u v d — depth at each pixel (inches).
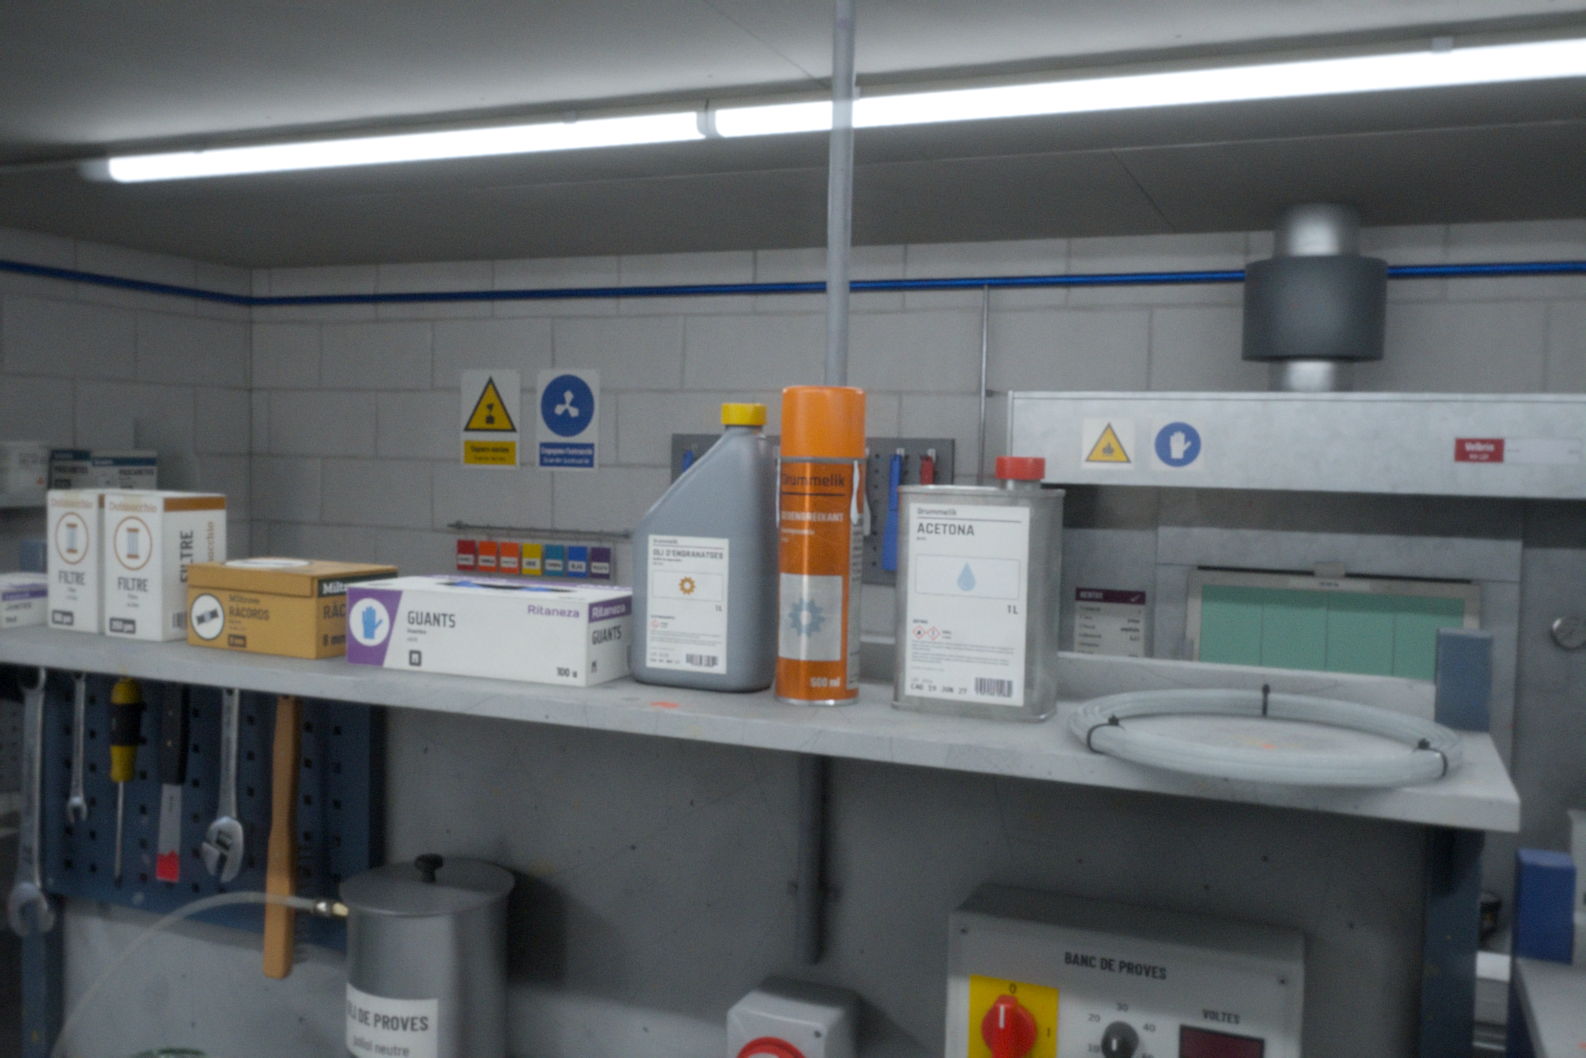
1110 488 123.87
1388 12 60.88
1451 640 39.05
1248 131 83.44
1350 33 63.97
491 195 110.76
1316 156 89.70
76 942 62.13
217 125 88.18
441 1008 47.73
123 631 50.66
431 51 70.38
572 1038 52.15
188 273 154.18
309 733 55.30
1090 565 124.83
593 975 51.68
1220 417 100.83
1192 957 39.71
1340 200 104.45
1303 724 39.26
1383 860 40.93
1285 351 104.95
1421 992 39.81
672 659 42.63
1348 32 63.83
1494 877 113.14
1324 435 98.15
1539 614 111.11
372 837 54.60
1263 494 116.14
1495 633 109.81
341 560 159.29
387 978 47.50
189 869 58.09
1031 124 82.94
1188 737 37.04
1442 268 112.10
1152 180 98.62
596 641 42.92
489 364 150.38
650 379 142.84
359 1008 48.13
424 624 44.64
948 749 35.96
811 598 40.09
